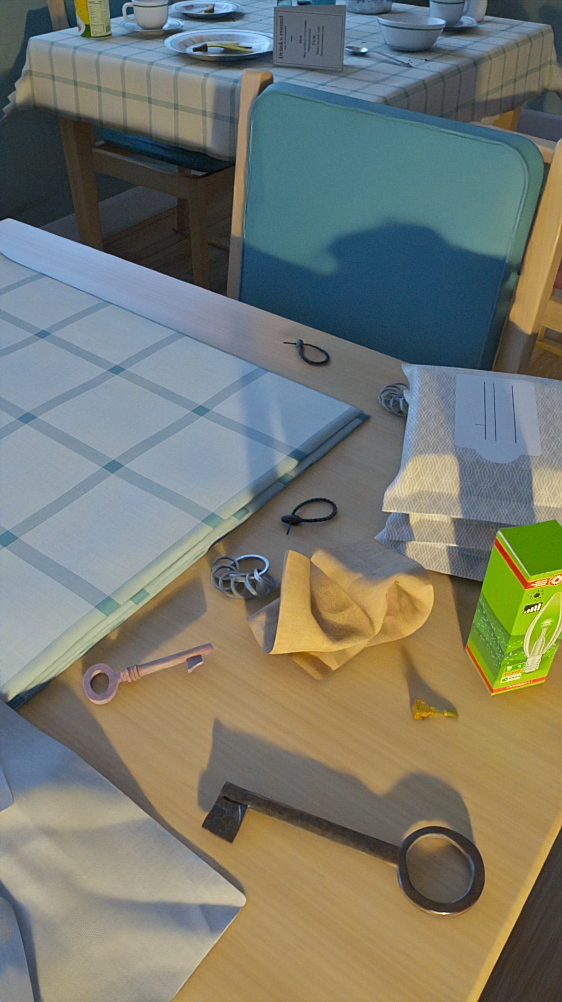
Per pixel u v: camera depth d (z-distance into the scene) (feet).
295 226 3.274
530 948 3.515
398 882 1.331
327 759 1.516
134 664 1.642
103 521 1.961
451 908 1.291
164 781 1.479
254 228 3.445
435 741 1.547
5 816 1.353
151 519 1.959
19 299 2.841
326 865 1.365
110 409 2.330
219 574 1.874
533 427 1.888
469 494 1.775
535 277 2.849
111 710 1.593
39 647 1.667
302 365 2.564
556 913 3.627
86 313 2.770
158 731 1.558
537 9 10.948
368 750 1.531
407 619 1.731
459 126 2.773
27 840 1.328
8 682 1.608
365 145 2.953
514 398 1.979
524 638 1.516
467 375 2.056
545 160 4.784
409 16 5.863
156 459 2.149
